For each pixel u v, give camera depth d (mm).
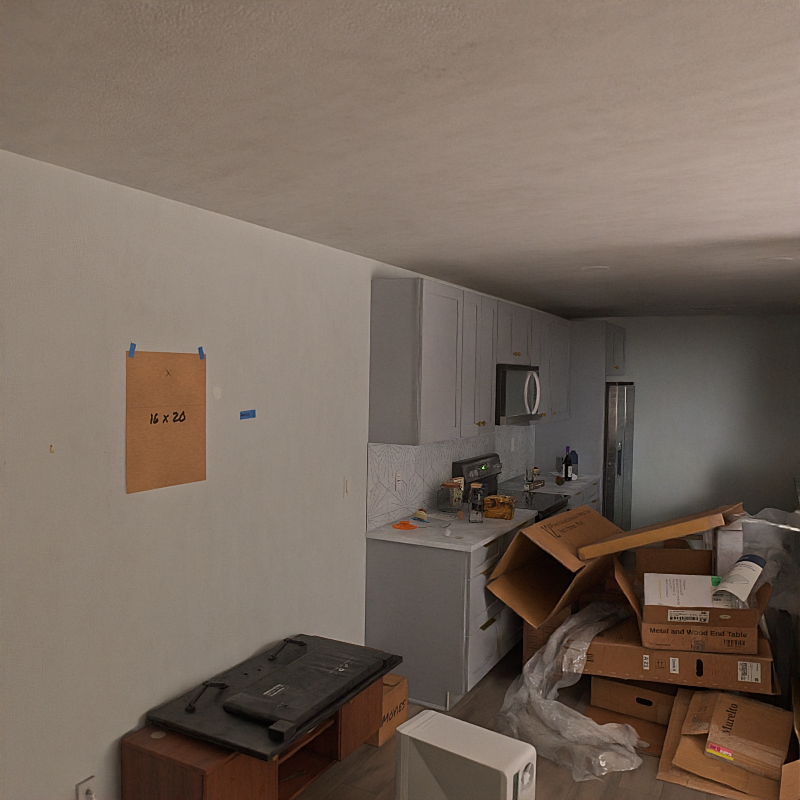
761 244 3350
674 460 7270
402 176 2329
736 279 4532
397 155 2105
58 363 2290
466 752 2535
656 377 7336
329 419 3700
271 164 2218
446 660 3848
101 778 2481
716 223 2924
